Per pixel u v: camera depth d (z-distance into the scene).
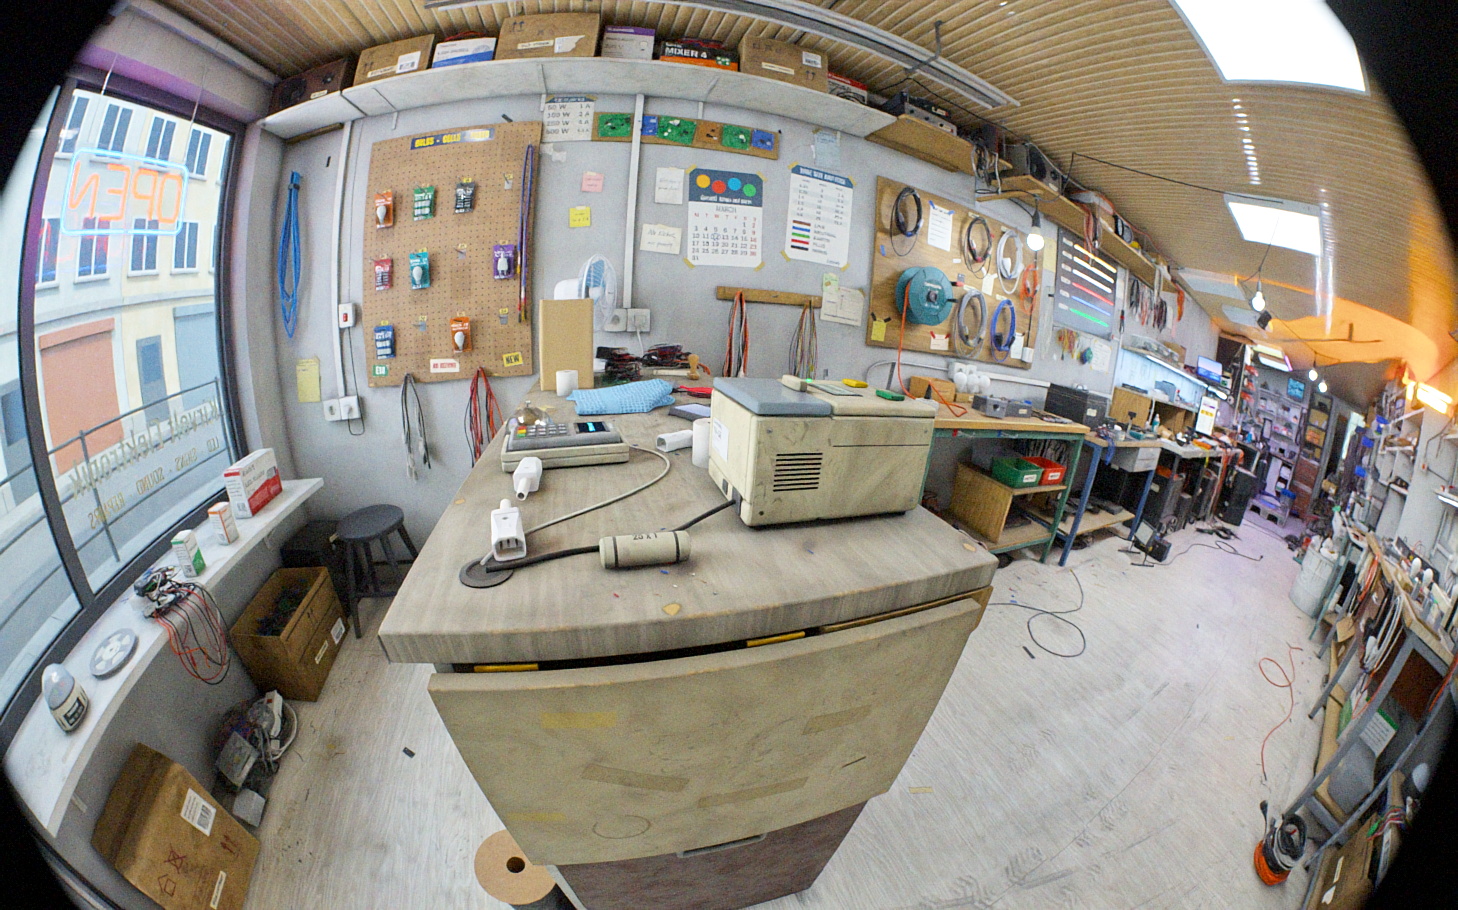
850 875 0.771
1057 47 0.690
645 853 0.405
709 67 1.077
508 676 0.275
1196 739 0.846
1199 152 0.747
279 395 1.242
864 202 1.656
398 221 1.186
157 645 0.379
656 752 0.326
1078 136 1.203
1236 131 0.458
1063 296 2.130
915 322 1.874
